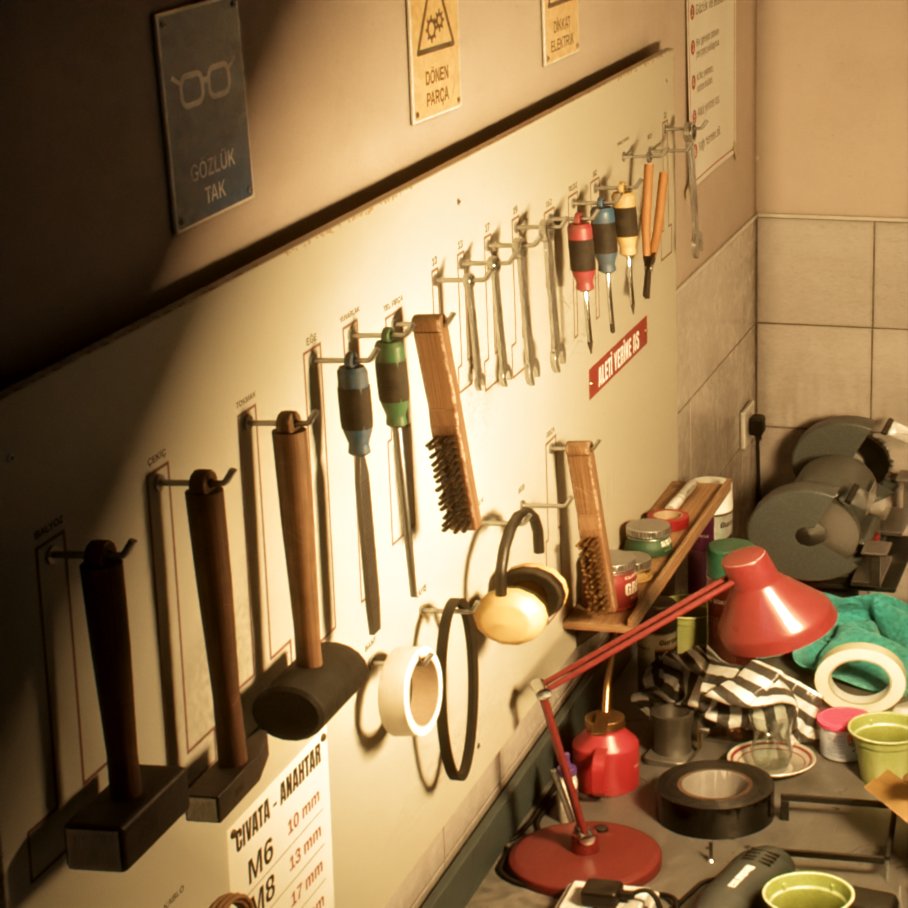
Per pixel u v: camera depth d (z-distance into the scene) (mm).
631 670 3278
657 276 3240
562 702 3032
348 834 2188
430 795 2416
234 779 1777
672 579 3548
